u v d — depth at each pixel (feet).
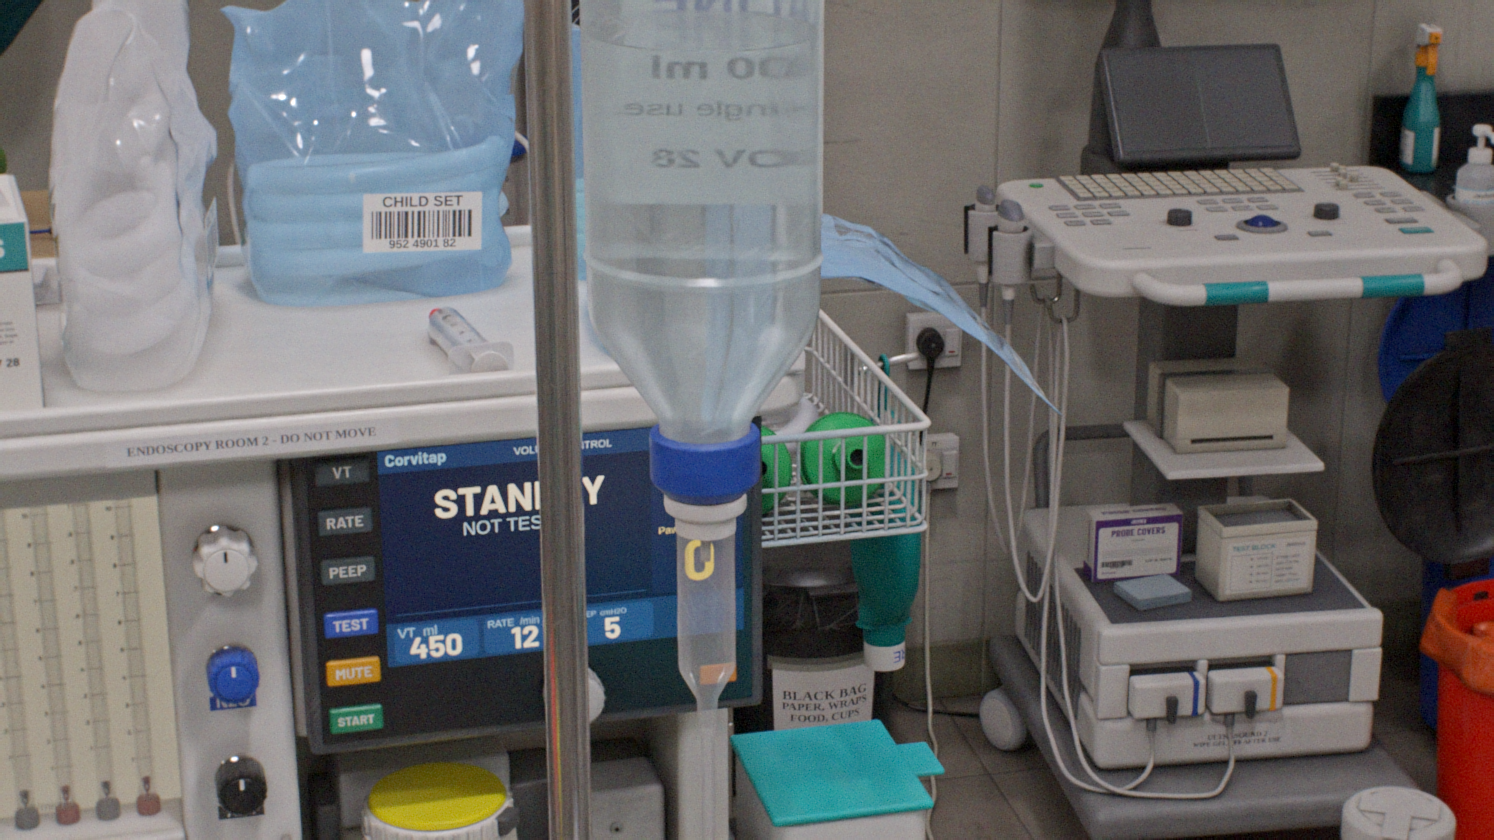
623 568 4.882
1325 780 11.794
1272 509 12.126
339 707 4.829
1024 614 13.032
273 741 4.874
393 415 4.545
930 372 13.228
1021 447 13.645
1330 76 13.356
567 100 2.175
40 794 4.957
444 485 4.742
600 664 4.934
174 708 4.876
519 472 4.770
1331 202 11.619
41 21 11.896
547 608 2.322
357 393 4.524
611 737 5.618
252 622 4.790
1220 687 11.672
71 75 4.569
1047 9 12.915
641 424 4.670
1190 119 12.218
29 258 4.417
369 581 4.765
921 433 13.322
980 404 13.516
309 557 4.725
